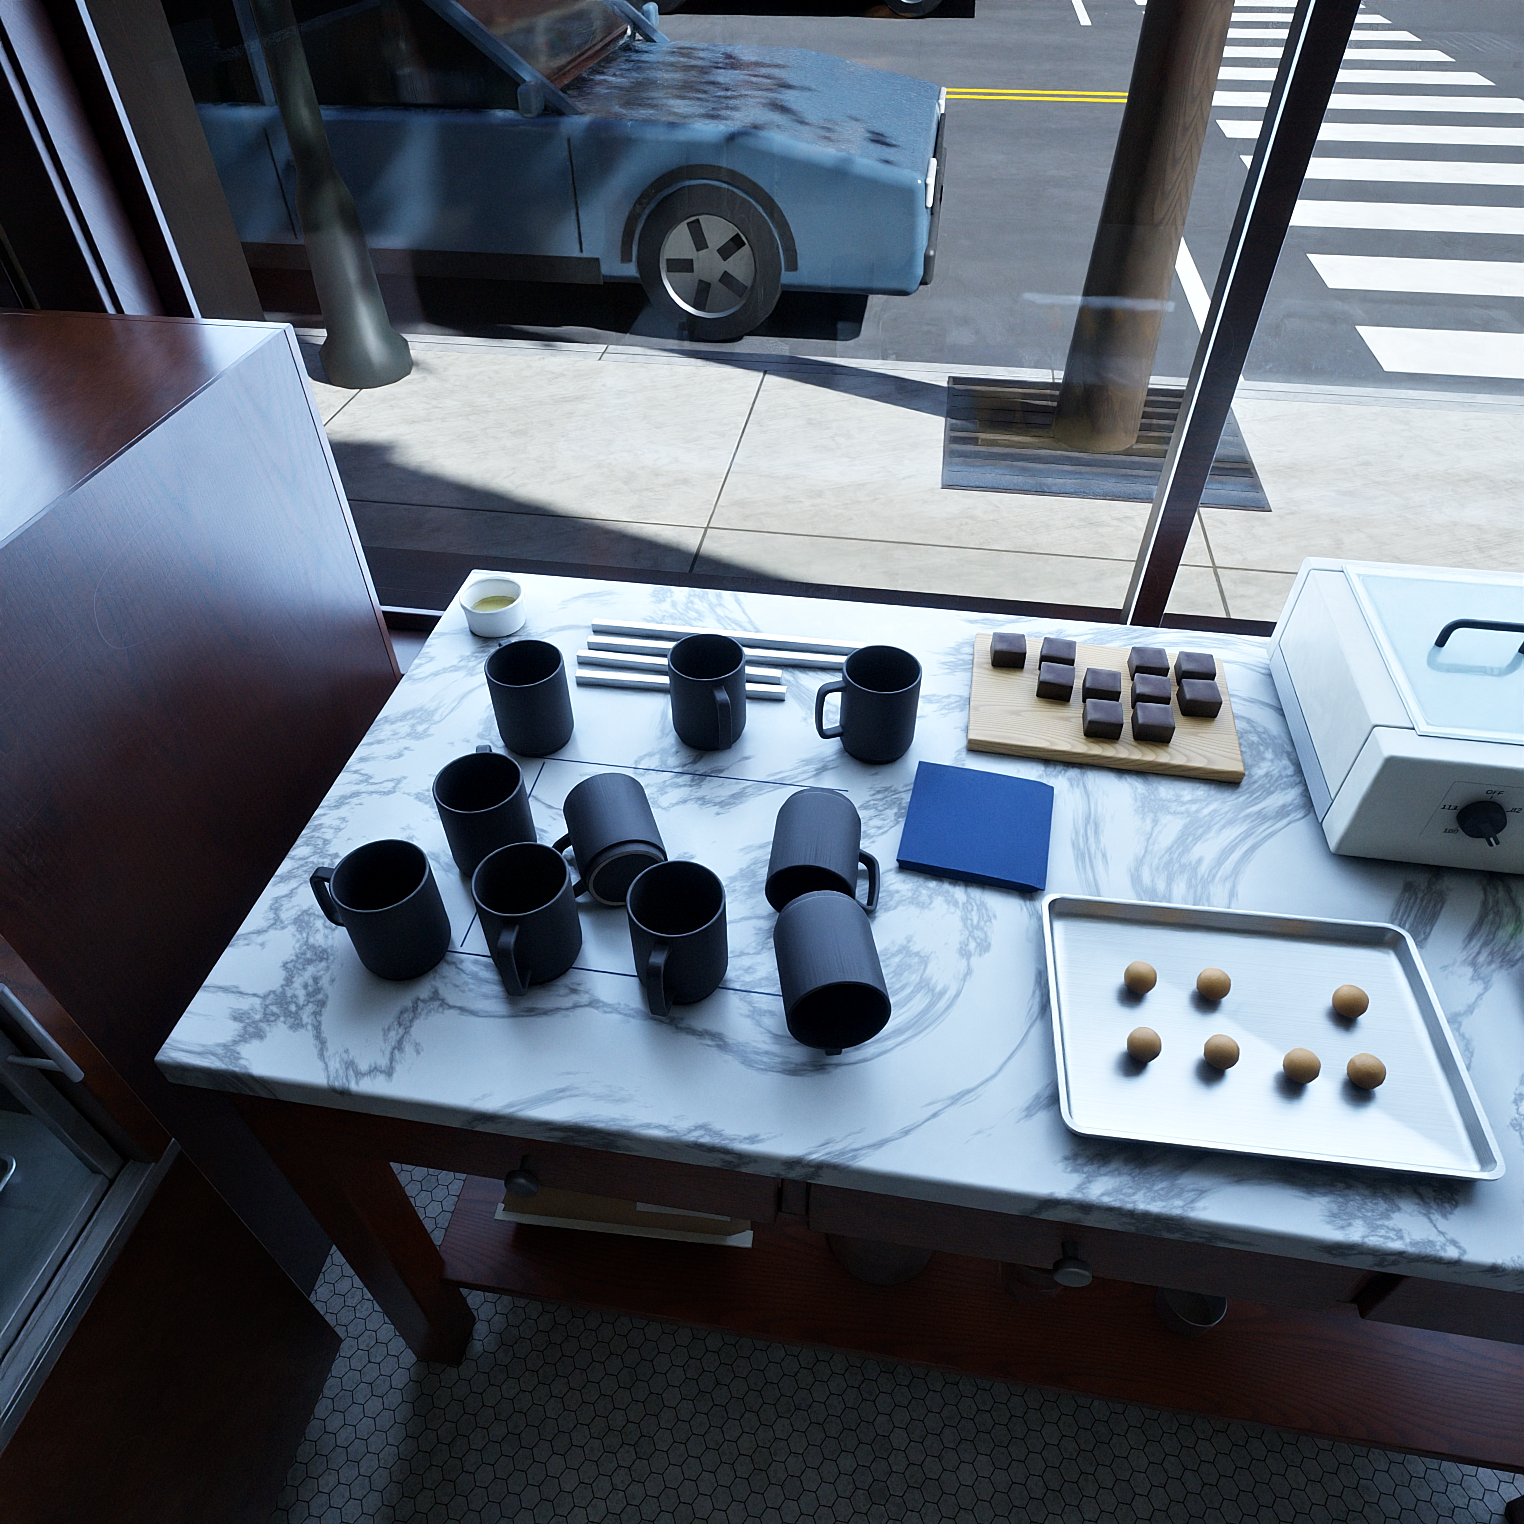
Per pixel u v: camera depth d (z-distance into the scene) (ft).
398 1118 3.089
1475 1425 4.115
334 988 3.113
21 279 4.477
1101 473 11.280
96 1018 3.533
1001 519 10.628
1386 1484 4.590
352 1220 3.804
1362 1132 2.742
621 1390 4.887
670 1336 5.055
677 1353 5.000
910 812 3.560
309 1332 4.427
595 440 11.995
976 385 12.962
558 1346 5.027
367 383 13.037
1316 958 3.148
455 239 14.704
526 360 13.697
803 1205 3.162
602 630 4.404
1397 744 3.131
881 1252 4.270
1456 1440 4.078
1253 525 10.505
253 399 4.013
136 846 3.636
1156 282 10.475
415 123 13.773
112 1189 3.246
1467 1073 2.789
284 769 4.488
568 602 4.575
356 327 12.717
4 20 3.795
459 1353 4.925
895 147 13.958
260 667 4.240
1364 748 3.244
